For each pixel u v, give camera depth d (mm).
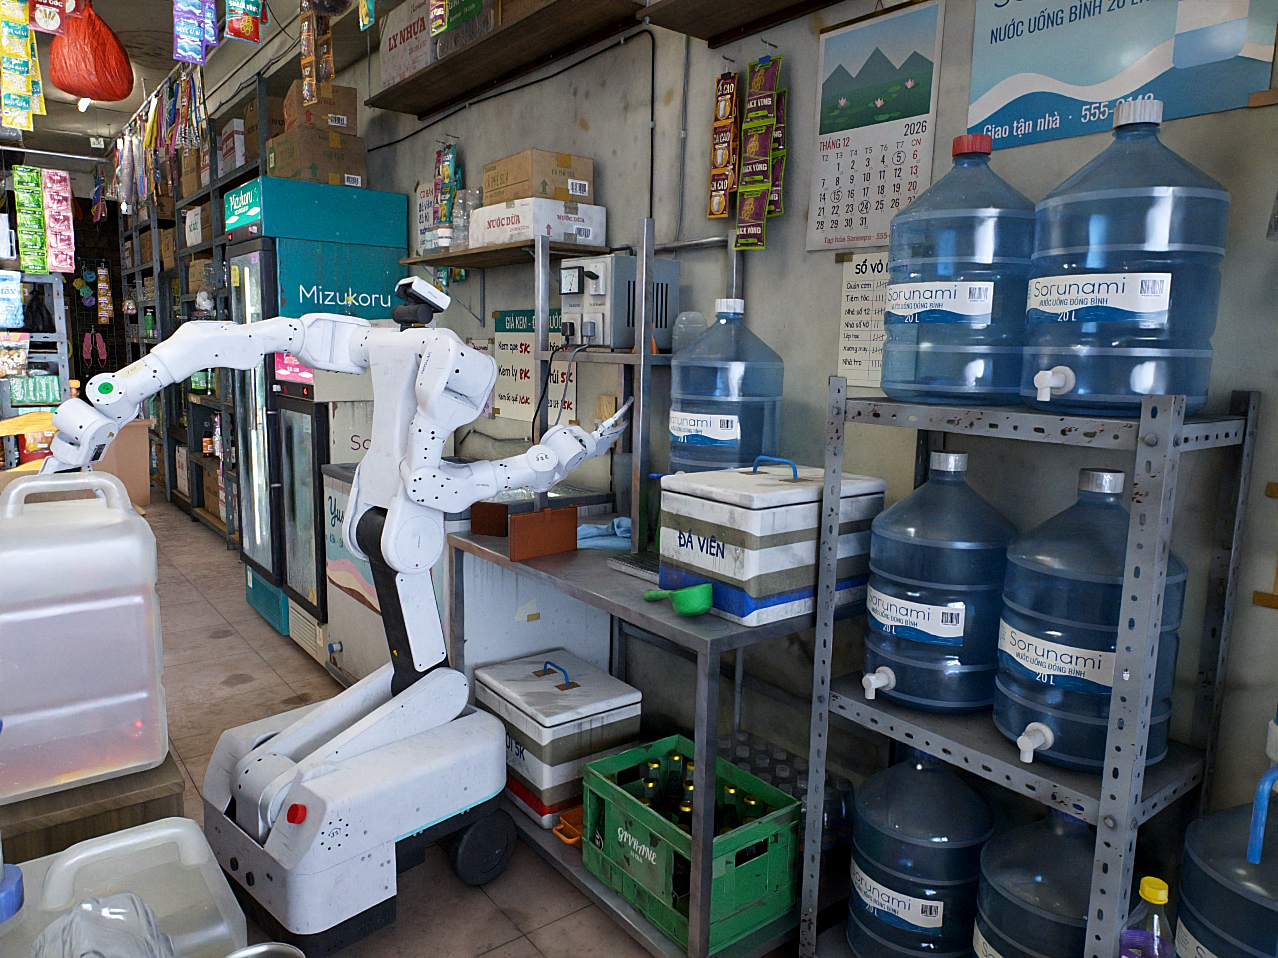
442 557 2462
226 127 4927
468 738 2105
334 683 3396
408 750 2036
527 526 2118
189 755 2787
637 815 1852
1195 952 1280
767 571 1651
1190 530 1492
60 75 3620
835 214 2032
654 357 2130
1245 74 1380
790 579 1694
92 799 1104
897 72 1877
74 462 1850
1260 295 1388
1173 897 1550
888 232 1922
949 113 1789
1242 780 1457
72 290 8241
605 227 2718
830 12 2006
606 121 2702
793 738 2264
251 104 4504
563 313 2467
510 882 2167
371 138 4164
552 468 2075
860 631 2066
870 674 1627
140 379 1897
